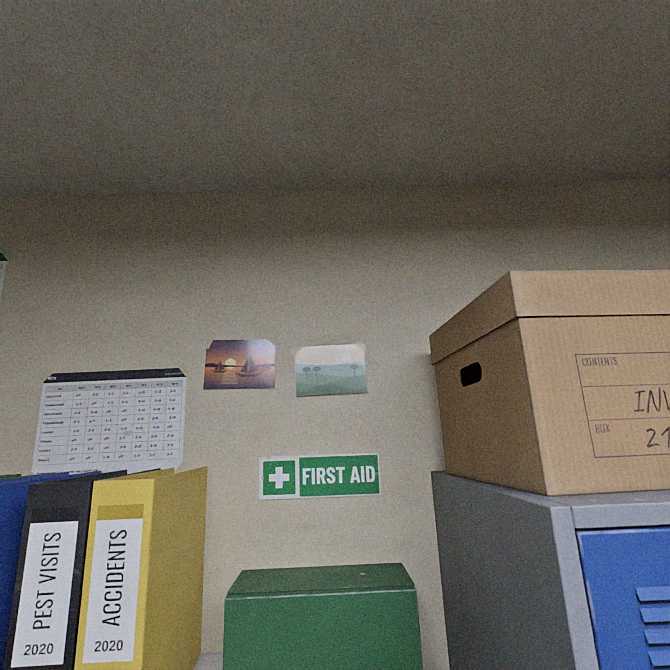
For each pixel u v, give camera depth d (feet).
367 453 2.682
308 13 1.887
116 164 2.837
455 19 1.942
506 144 2.795
